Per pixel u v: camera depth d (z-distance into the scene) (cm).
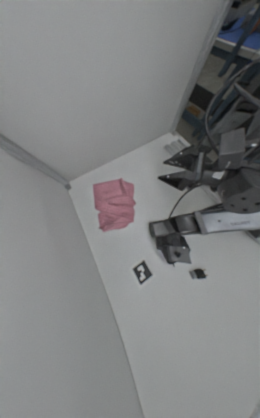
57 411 19.5
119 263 49.9
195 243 52.3
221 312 43.3
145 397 37.2
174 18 35.0
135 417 33.3
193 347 40.2
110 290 46.3
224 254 50.3
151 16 32.0
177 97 59.2
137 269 48.8
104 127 50.0
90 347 28.3
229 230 26.0
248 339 41.0
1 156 33.2
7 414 15.7
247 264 48.8
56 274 28.7
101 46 30.7
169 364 39.1
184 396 37.2
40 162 46.7
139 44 34.6
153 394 37.3
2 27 23.4
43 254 28.2
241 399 37.3
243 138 18.4
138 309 43.9
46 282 25.4
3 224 23.6
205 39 44.3
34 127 36.8
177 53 42.4
